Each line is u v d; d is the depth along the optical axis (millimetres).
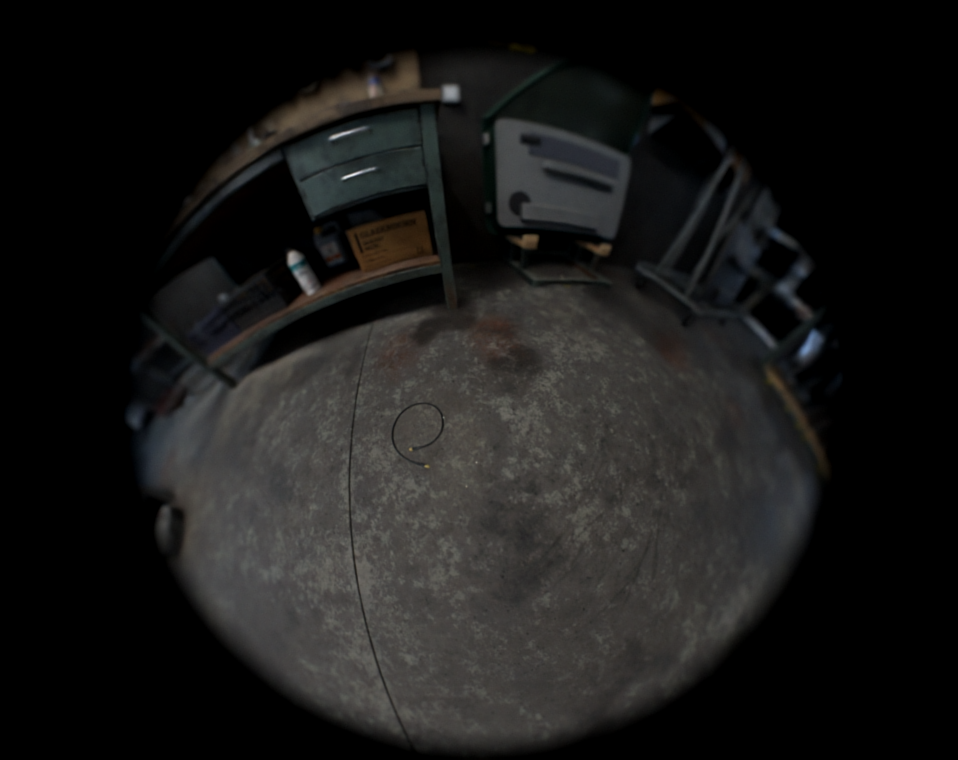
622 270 1404
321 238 604
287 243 640
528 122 358
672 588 219
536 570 309
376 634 208
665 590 222
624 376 602
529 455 460
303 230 635
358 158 234
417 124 198
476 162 640
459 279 1065
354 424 514
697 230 974
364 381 609
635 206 894
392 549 333
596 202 726
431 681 149
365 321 842
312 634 167
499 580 301
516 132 404
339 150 189
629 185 739
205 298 485
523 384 585
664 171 552
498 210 746
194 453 378
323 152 173
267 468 410
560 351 670
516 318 791
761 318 976
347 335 784
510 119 346
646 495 373
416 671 163
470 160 623
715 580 183
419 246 636
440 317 809
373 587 276
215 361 458
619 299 974
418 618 245
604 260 1405
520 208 744
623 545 314
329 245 644
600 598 252
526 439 484
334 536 332
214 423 498
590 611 238
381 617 236
